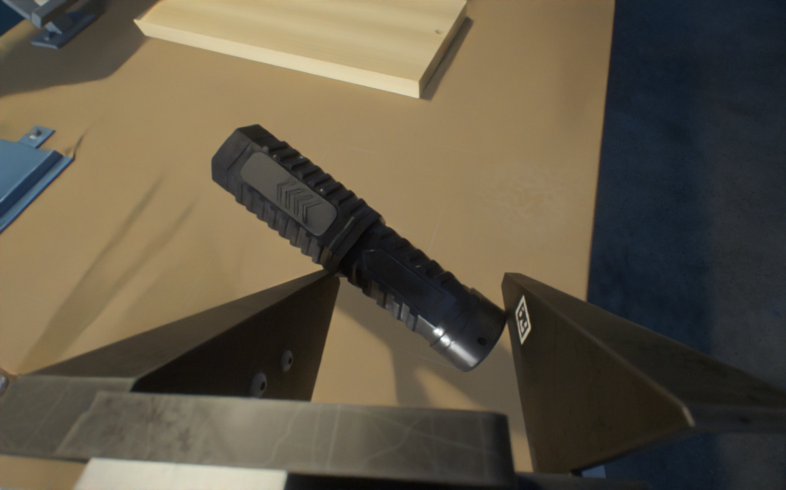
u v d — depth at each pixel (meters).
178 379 0.052
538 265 0.187
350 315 0.182
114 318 0.192
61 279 0.207
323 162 0.235
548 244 0.192
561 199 0.206
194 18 0.312
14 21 0.413
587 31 0.281
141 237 0.217
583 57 0.266
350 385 0.165
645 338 0.061
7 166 0.256
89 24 0.351
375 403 0.161
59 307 0.198
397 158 0.232
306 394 0.107
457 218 0.205
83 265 0.211
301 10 0.304
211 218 0.220
